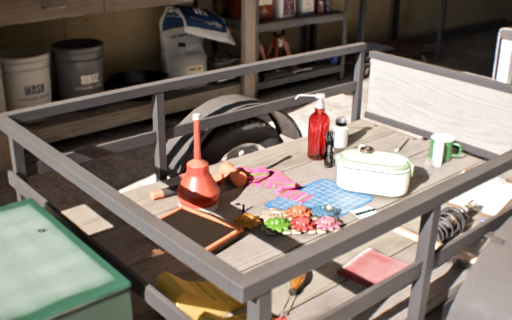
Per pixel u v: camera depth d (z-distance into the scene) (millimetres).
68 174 1394
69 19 3793
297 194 2043
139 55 4199
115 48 4063
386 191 2016
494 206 1982
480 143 2360
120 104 3746
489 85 2267
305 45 5157
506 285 1432
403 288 1564
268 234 1796
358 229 1154
